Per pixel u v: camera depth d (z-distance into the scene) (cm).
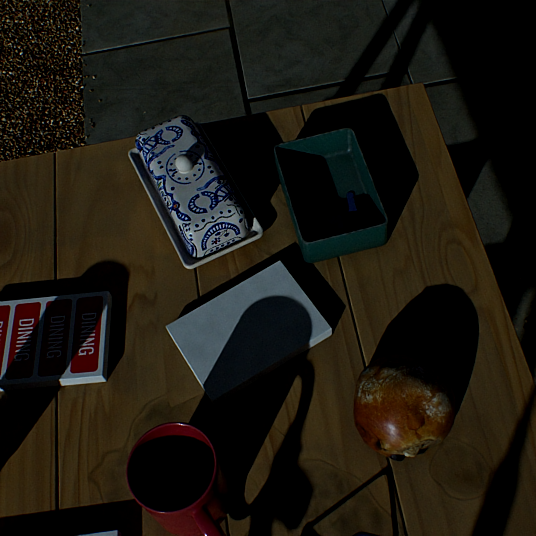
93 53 219.6
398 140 93.8
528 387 75.6
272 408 77.0
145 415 77.9
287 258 86.3
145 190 93.4
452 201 88.2
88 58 218.3
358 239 83.3
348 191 89.9
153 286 86.0
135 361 81.3
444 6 215.7
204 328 80.7
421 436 69.9
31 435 78.0
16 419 79.1
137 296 85.5
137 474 67.6
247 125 97.4
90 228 91.2
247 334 79.8
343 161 92.3
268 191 91.5
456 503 70.4
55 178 96.3
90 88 211.8
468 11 213.7
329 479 72.7
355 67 206.4
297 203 89.7
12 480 75.7
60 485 74.9
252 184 92.3
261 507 71.9
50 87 214.6
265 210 90.1
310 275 84.8
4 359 81.1
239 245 86.1
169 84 209.6
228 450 75.2
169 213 87.4
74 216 92.3
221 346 79.4
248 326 80.3
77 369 79.6
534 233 173.5
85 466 75.7
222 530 69.5
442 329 79.8
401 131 94.5
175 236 88.4
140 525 72.1
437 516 70.0
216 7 224.6
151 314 84.1
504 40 206.7
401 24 213.5
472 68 202.1
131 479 65.4
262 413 76.8
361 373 74.4
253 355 78.5
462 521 69.6
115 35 222.4
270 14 220.9
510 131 189.6
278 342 79.0
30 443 77.5
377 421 70.3
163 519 65.2
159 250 88.5
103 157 96.9
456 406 75.3
